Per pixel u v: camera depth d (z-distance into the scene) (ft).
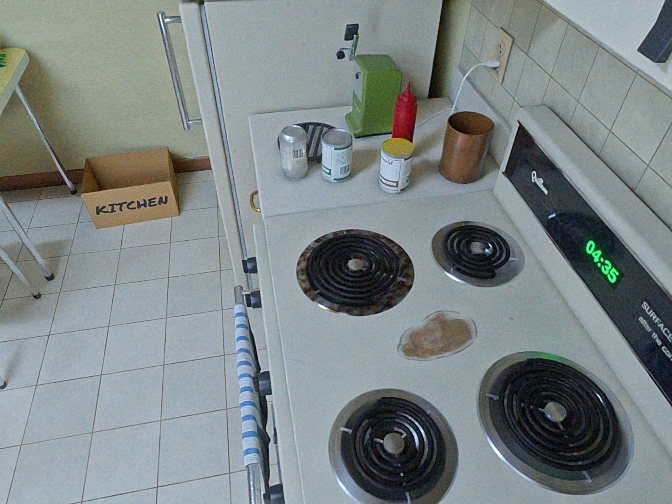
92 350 6.343
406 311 3.055
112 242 7.742
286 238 3.502
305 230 3.563
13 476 5.232
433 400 2.635
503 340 2.912
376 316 3.025
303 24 4.310
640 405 2.598
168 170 7.890
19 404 5.808
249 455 2.915
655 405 2.493
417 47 4.667
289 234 3.532
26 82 7.447
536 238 3.369
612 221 2.622
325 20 4.323
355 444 2.551
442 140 4.445
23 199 8.455
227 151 5.094
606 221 2.653
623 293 2.606
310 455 2.420
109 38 7.246
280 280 3.222
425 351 2.848
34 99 7.646
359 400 2.620
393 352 2.844
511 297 3.144
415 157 4.252
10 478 5.217
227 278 7.241
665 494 2.312
